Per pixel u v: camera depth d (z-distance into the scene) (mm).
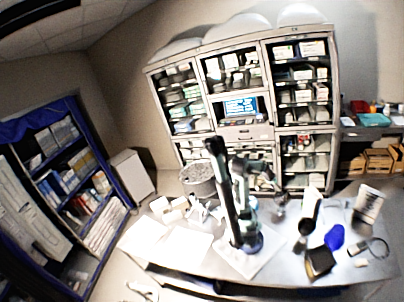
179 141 2314
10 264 801
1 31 818
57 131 1663
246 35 1331
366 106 1565
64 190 1646
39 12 990
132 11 2106
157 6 2055
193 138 2199
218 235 1077
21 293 873
